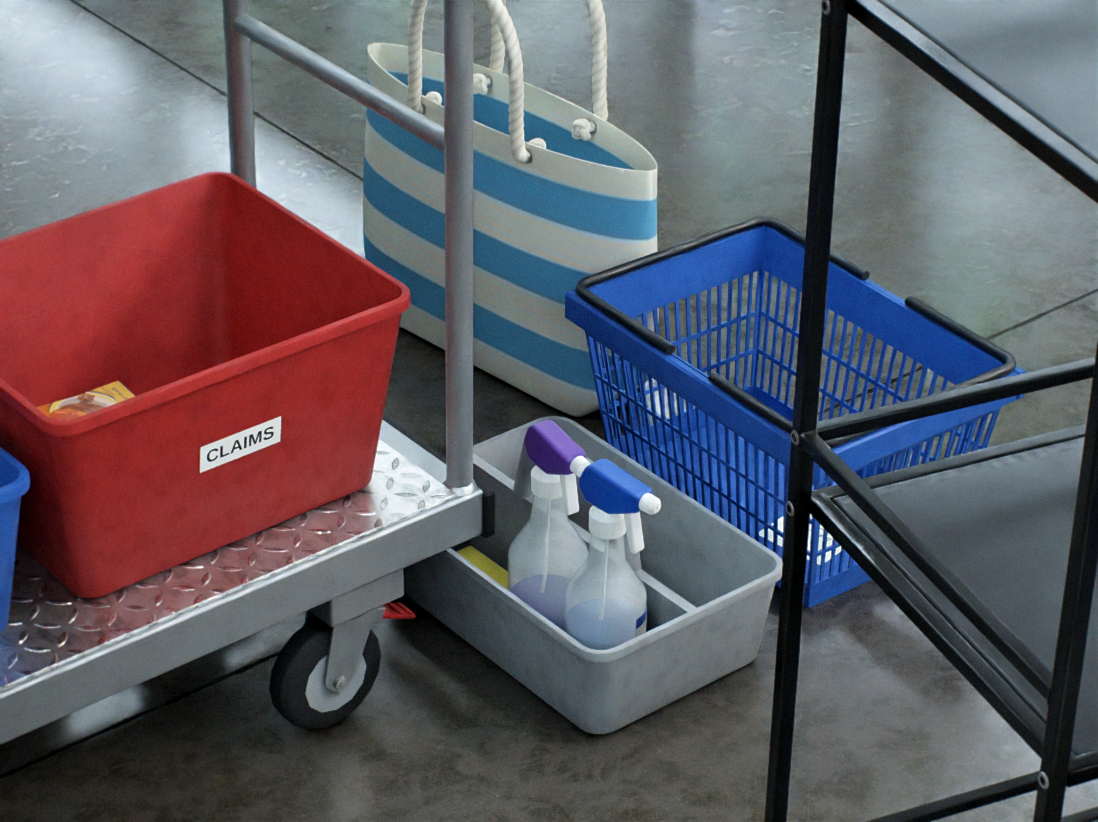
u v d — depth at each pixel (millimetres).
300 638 2824
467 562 2935
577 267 3312
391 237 3528
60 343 2857
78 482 2547
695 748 2872
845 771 2844
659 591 2900
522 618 2890
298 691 2830
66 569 2635
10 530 2532
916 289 3690
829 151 1626
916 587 1680
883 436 2960
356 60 4267
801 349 1698
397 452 2872
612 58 4286
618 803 2796
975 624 1572
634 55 4297
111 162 3967
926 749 2876
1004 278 3719
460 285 2693
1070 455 1803
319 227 3812
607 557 2852
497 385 3470
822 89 1606
